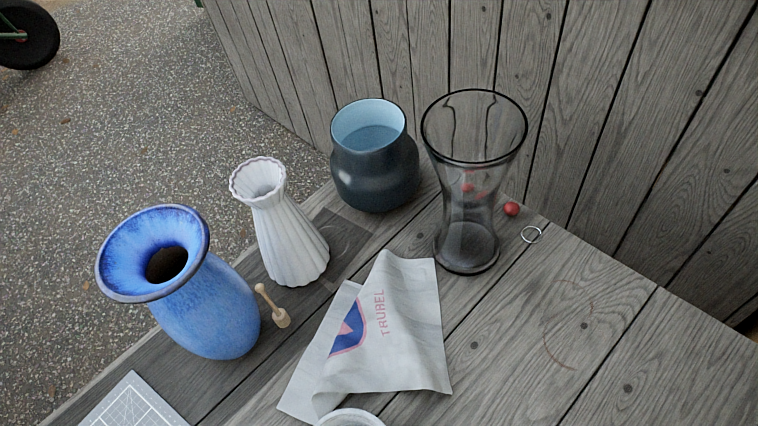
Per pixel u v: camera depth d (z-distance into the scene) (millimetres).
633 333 617
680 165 829
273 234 623
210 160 2102
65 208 2042
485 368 614
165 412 628
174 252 559
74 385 1585
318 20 1354
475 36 968
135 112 2351
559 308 647
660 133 813
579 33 800
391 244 736
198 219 504
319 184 1950
